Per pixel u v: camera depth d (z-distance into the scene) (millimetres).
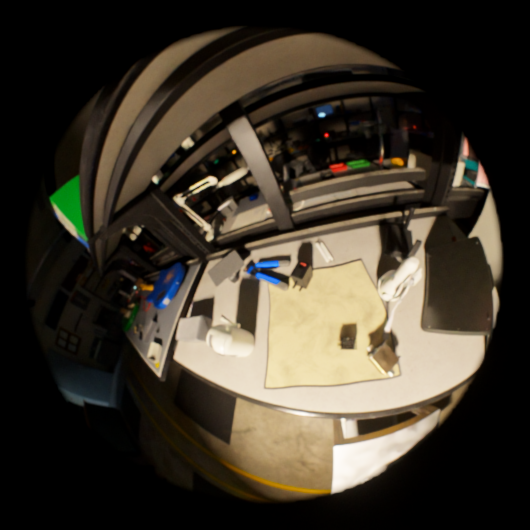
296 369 241
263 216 746
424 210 252
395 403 99
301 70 92
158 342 489
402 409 82
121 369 1570
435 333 125
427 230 243
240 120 247
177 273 657
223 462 352
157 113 70
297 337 288
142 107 55
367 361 184
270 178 395
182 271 689
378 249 316
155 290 691
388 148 1411
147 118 69
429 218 253
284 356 272
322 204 573
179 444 486
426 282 187
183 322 415
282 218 527
